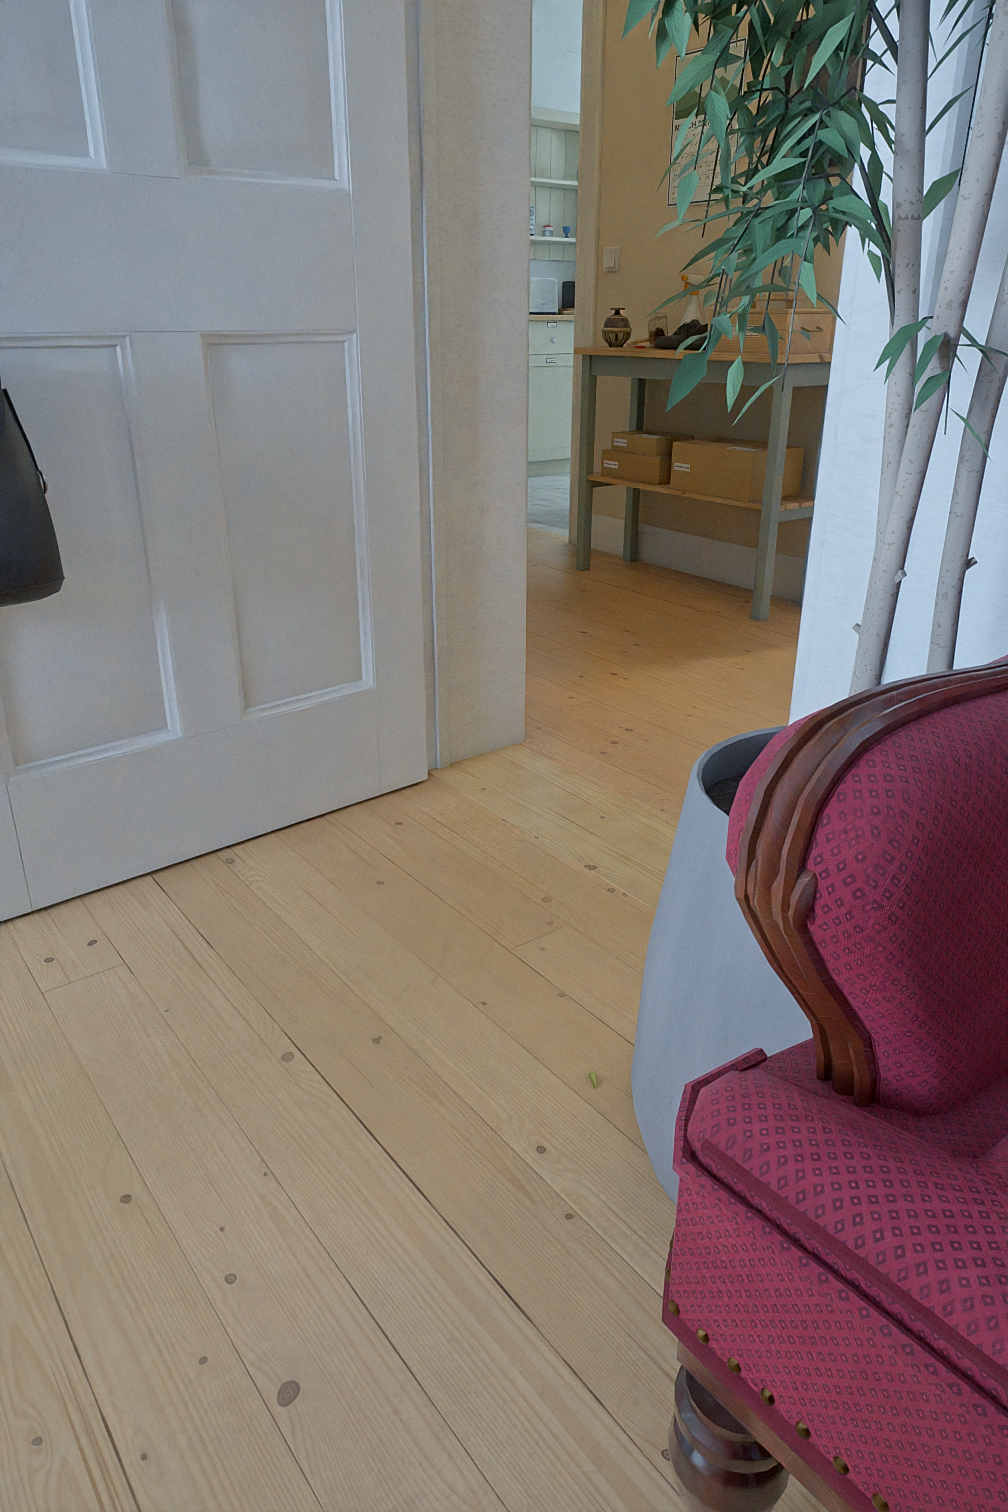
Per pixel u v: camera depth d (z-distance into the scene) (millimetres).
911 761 579
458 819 1928
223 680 1712
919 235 780
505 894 1679
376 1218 1077
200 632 1660
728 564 3597
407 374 1764
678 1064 976
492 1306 982
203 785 1747
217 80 1432
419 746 2035
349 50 1534
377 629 1884
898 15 814
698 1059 948
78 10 1302
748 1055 669
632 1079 1111
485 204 1809
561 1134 1188
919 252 784
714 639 2997
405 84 1606
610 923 1599
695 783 968
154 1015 1389
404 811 1959
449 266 1804
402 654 1939
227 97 1448
